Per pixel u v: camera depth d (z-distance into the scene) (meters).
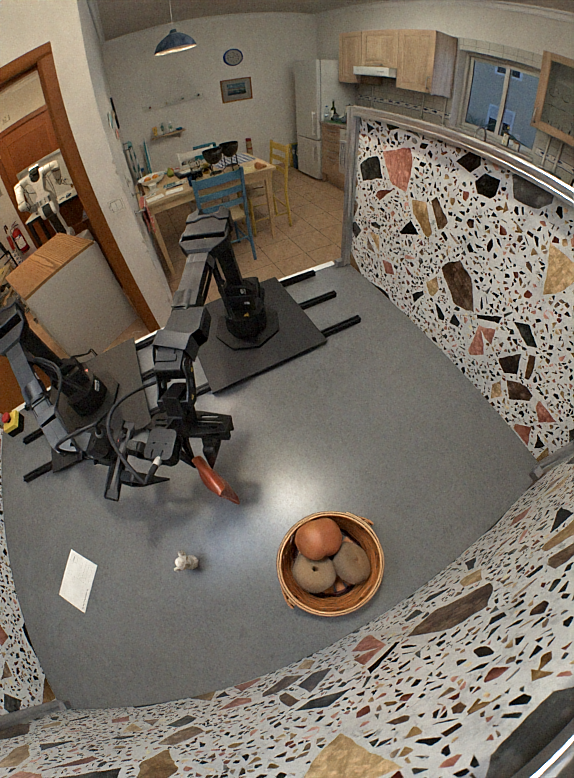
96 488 0.670
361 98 2.828
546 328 0.529
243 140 3.588
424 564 0.565
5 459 0.696
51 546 0.561
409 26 1.545
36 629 0.402
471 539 0.585
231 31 2.091
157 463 0.355
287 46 2.568
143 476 0.466
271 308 0.977
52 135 2.035
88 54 0.570
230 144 2.072
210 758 0.135
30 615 0.422
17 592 0.452
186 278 0.481
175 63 2.194
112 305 1.940
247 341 0.898
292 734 0.177
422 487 0.668
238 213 2.249
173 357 0.406
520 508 0.545
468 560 0.496
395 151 0.663
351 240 1.076
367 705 0.196
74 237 1.655
